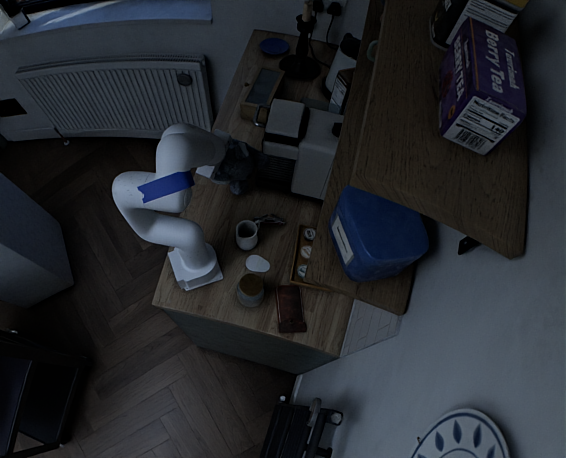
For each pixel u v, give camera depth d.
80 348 2.007
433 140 0.230
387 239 0.439
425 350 0.477
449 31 0.166
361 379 0.784
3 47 0.870
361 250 0.458
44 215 1.645
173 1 0.729
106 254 1.885
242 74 0.836
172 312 1.102
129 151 1.734
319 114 0.630
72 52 0.967
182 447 2.048
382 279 0.558
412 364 0.517
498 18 0.121
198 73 1.025
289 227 0.953
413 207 0.266
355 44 0.590
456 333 0.389
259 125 0.650
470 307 0.358
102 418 2.069
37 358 1.389
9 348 1.171
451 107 0.194
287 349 1.201
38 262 1.507
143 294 1.911
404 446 0.487
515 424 0.253
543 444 0.213
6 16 0.746
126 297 1.924
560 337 0.202
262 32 0.774
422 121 0.226
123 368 2.002
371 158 0.246
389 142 0.239
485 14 0.124
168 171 0.507
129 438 2.073
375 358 0.713
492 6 0.111
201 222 0.978
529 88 0.186
